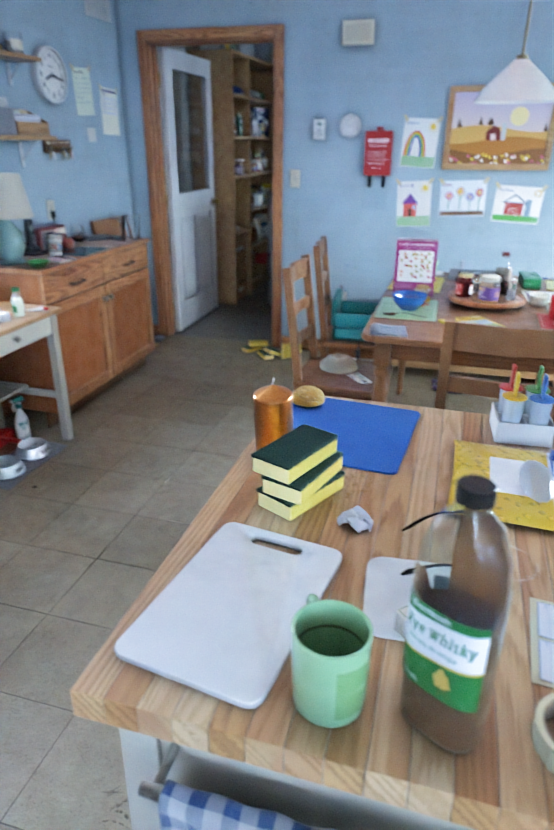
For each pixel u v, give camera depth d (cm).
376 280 426.9
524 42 245.2
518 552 89.0
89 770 154.4
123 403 366.8
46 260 308.4
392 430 125.0
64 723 166.6
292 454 96.0
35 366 321.7
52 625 199.8
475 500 50.7
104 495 272.2
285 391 108.0
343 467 111.8
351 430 124.9
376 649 72.0
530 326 250.6
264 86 629.9
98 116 402.4
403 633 72.9
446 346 187.0
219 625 74.2
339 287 436.2
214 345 470.7
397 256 291.9
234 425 339.1
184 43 407.2
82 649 190.4
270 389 107.3
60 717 168.4
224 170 538.7
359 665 59.5
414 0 358.9
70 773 153.7
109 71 408.7
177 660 69.2
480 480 52.4
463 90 367.1
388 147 388.5
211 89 516.0
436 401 197.1
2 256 307.5
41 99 348.1
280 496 95.9
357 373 285.7
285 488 94.7
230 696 64.8
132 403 366.9
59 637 195.0
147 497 270.7
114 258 361.0
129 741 72.9
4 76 319.4
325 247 343.4
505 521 94.7
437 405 197.7
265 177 664.6
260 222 641.8
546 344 178.6
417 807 58.2
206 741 63.4
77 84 377.6
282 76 392.7
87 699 66.4
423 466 112.2
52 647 191.2
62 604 208.7
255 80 630.2
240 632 73.1
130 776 75.5
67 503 266.2
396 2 361.7
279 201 423.4
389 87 379.4
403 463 113.2
